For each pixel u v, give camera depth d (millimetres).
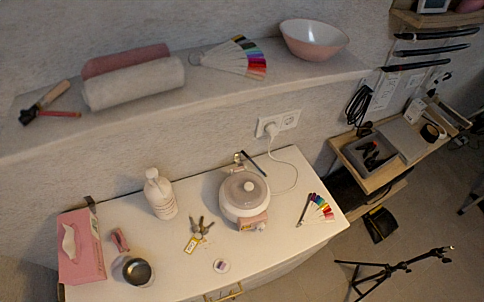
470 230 1532
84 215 600
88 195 675
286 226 696
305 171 827
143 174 709
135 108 347
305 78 419
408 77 932
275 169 827
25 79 355
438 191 1774
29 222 645
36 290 814
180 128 632
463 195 1751
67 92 369
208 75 406
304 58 452
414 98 1144
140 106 350
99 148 565
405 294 1233
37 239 733
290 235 678
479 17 594
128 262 551
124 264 539
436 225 1555
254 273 604
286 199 755
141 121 345
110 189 698
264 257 634
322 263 1409
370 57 715
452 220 1584
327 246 1486
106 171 634
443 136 1030
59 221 576
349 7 527
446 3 583
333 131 989
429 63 824
